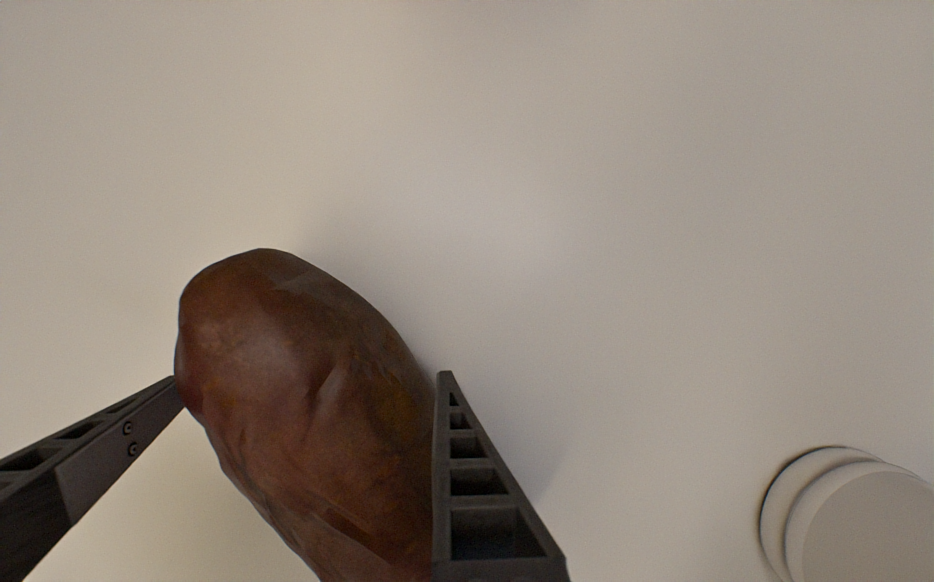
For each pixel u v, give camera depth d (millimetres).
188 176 170
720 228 189
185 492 177
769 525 188
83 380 171
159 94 168
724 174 188
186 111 169
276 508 127
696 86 185
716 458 195
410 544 129
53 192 166
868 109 192
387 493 130
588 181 183
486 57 177
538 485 189
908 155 195
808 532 172
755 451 197
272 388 119
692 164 187
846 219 194
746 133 188
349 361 129
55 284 168
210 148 170
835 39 189
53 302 169
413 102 176
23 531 90
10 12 162
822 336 196
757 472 197
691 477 195
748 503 198
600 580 194
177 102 168
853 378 199
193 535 178
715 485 196
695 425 194
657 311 189
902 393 201
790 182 191
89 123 166
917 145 195
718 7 184
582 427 189
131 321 171
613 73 182
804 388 197
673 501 195
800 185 191
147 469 175
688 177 187
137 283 171
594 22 180
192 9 167
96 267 169
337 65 172
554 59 179
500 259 182
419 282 180
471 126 178
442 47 175
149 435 127
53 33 163
